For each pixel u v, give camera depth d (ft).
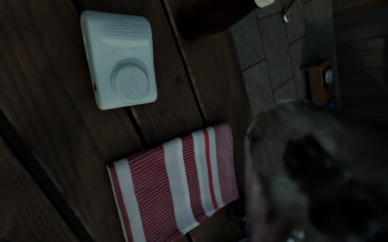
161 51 1.077
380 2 6.098
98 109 0.907
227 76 1.397
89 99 0.882
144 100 0.941
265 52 5.789
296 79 7.013
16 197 0.756
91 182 0.912
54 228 0.837
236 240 1.594
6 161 0.731
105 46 0.795
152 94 0.952
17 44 0.726
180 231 1.164
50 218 0.826
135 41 0.845
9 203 0.745
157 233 1.091
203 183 1.292
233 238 1.569
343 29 7.025
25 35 0.738
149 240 1.062
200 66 1.245
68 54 0.823
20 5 0.724
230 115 1.445
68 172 0.853
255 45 5.488
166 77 1.107
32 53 0.754
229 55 1.394
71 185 0.864
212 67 1.306
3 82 0.711
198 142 1.221
